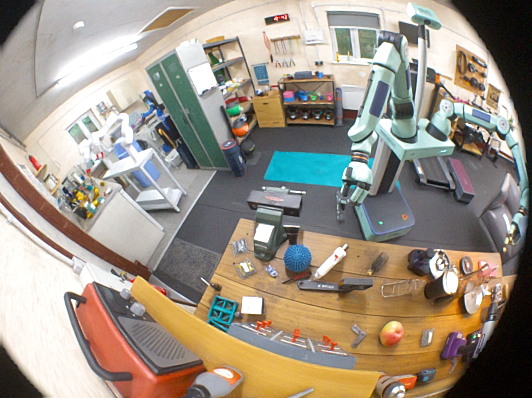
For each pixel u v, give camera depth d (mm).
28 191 560
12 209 207
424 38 235
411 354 190
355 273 476
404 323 283
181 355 158
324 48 1829
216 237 1833
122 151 2478
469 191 793
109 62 1914
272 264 603
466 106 261
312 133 2575
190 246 1839
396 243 1148
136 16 928
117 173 1772
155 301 275
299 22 1620
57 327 113
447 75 854
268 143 2711
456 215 916
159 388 87
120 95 2852
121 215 1524
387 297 361
